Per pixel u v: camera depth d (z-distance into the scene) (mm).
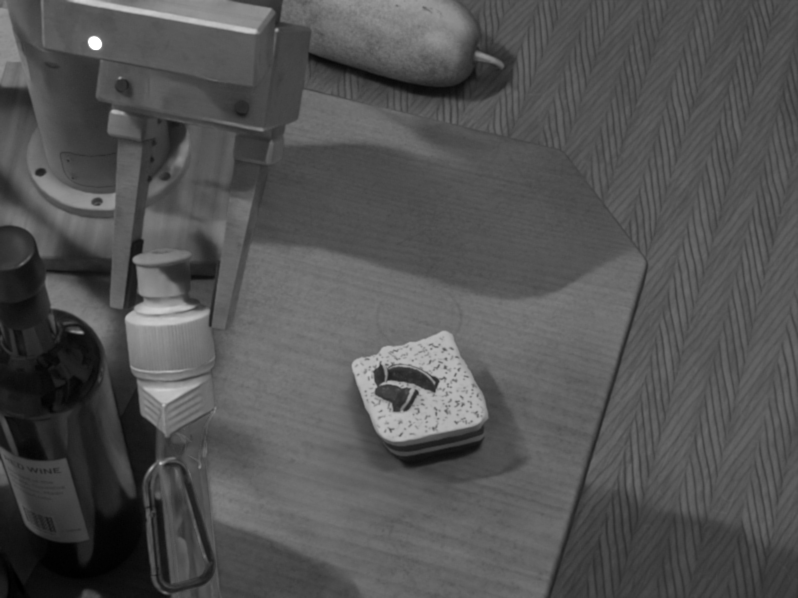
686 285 2076
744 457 1915
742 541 1846
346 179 1231
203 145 1229
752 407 1959
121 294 728
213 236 1173
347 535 1041
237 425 1093
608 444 1927
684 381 1983
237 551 1034
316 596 1014
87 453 910
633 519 1864
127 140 712
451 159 1244
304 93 1288
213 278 1172
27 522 977
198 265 1160
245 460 1076
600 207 1213
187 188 1202
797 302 2058
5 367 862
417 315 1151
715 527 1857
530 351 1131
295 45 702
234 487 1063
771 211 2153
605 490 1888
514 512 1051
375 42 2212
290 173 1235
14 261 798
